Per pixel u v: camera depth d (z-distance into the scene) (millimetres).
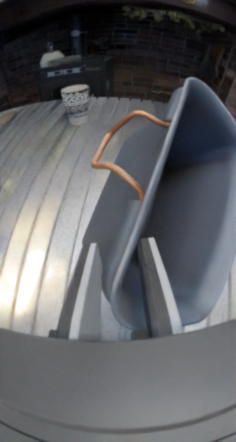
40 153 370
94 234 170
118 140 392
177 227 200
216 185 172
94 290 74
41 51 854
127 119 96
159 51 907
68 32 692
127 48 916
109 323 219
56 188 320
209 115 128
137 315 94
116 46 898
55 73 785
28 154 370
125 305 90
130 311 91
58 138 398
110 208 162
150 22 590
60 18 488
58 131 414
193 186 199
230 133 139
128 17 551
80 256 82
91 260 78
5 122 460
